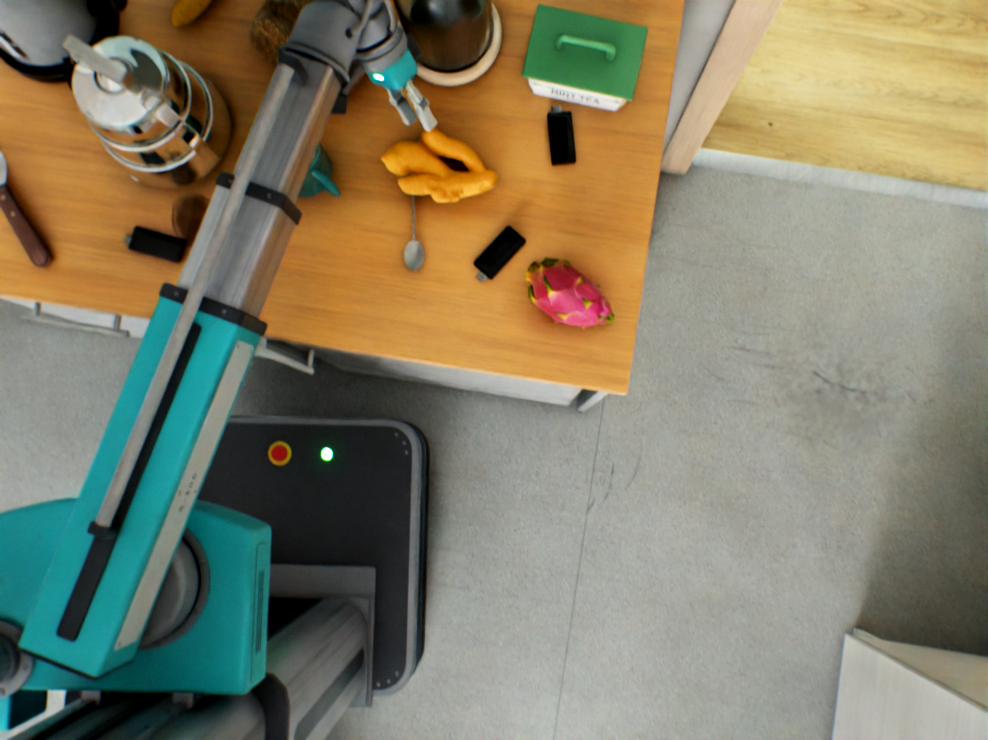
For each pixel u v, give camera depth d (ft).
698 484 7.004
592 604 6.931
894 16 7.327
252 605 3.626
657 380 7.082
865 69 7.290
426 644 6.919
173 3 4.283
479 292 4.139
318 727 4.595
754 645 6.888
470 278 4.145
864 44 7.309
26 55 4.055
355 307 4.139
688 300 7.136
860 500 6.977
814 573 6.931
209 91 3.958
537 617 6.927
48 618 3.081
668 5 4.252
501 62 4.237
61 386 7.136
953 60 7.287
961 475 6.985
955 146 7.223
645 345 7.108
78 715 3.419
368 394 7.100
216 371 3.154
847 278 7.136
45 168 4.218
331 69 3.314
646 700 6.861
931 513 6.962
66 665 3.066
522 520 6.996
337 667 5.046
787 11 7.342
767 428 7.037
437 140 4.075
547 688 6.878
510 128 4.207
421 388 7.099
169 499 3.127
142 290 4.159
